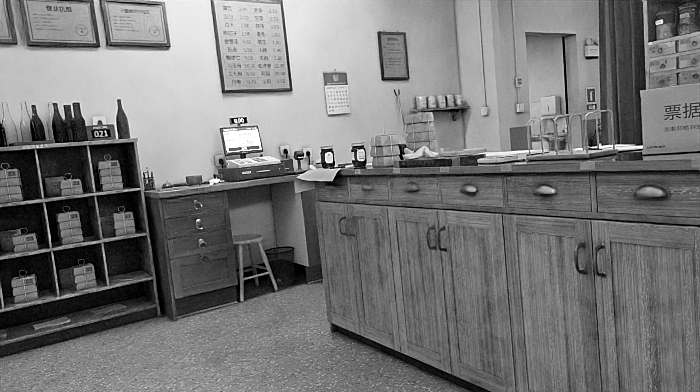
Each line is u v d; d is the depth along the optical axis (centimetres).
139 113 409.3
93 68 391.3
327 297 312.4
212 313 382.2
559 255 178.1
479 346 214.9
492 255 202.4
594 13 645.3
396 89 546.1
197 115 433.7
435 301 233.4
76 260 387.1
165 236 367.3
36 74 372.1
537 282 187.0
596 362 172.0
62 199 350.4
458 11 584.0
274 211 471.3
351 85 515.5
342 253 292.5
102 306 395.1
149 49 412.2
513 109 570.9
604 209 164.9
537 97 955.0
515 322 197.2
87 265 368.1
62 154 380.5
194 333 342.6
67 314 383.3
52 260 349.1
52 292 366.3
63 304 383.5
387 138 263.1
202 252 381.8
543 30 594.3
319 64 495.3
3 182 339.5
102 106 395.1
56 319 370.9
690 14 397.6
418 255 238.7
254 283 457.5
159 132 417.7
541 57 937.7
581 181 169.9
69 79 383.0
